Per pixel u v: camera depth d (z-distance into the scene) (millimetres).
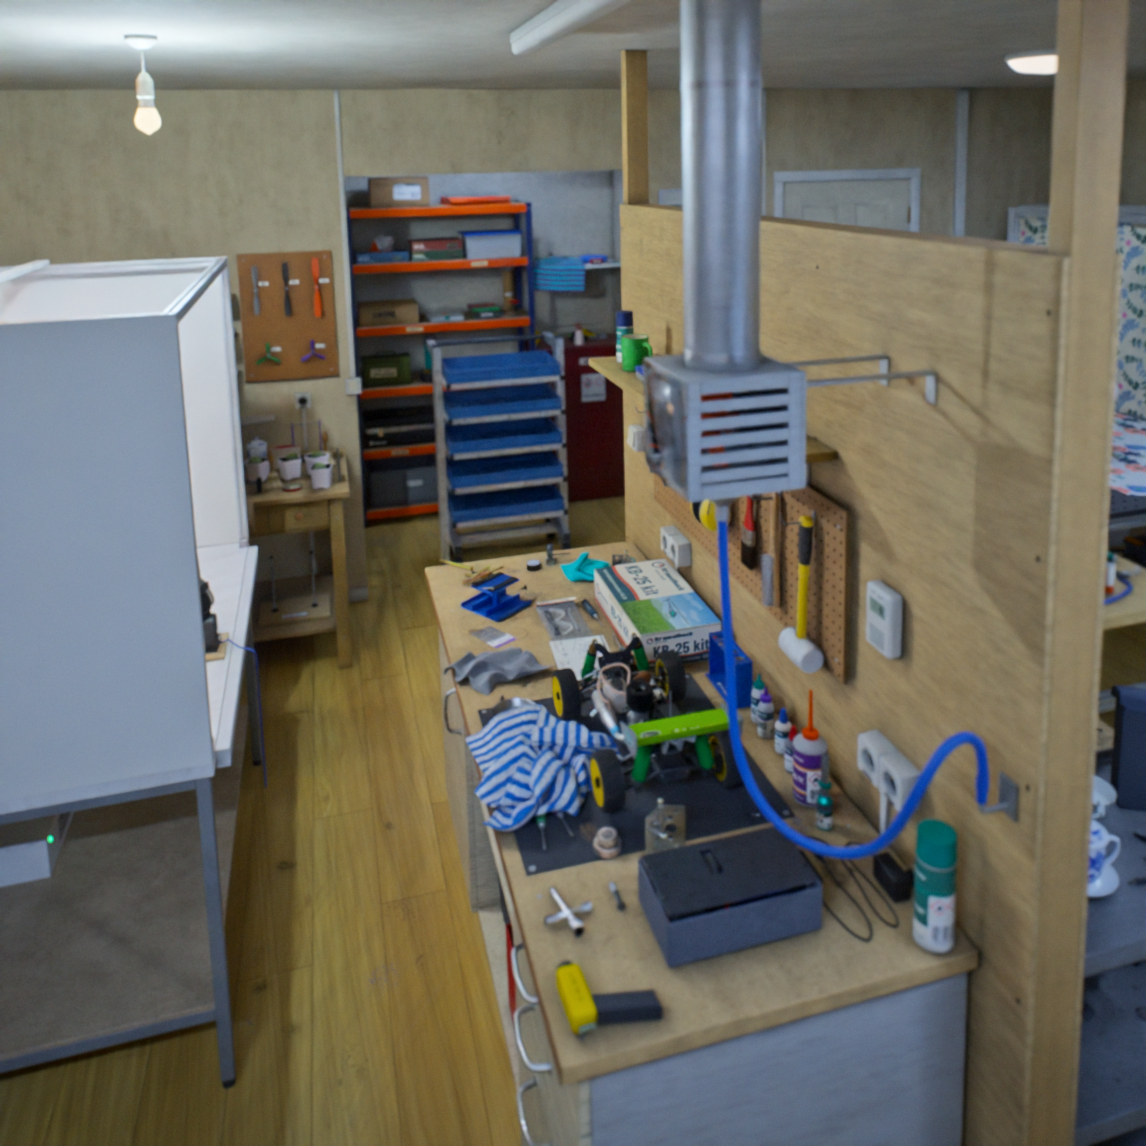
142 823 2847
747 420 1489
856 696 1906
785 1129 1518
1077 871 1455
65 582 2004
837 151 5180
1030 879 1442
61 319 1951
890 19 2562
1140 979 1937
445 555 5169
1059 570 1373
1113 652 4127
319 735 3657
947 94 5317
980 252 1471
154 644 2069
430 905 2803
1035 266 1359
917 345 1641
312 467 4077
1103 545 1389
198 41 2685
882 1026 1545
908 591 1710
